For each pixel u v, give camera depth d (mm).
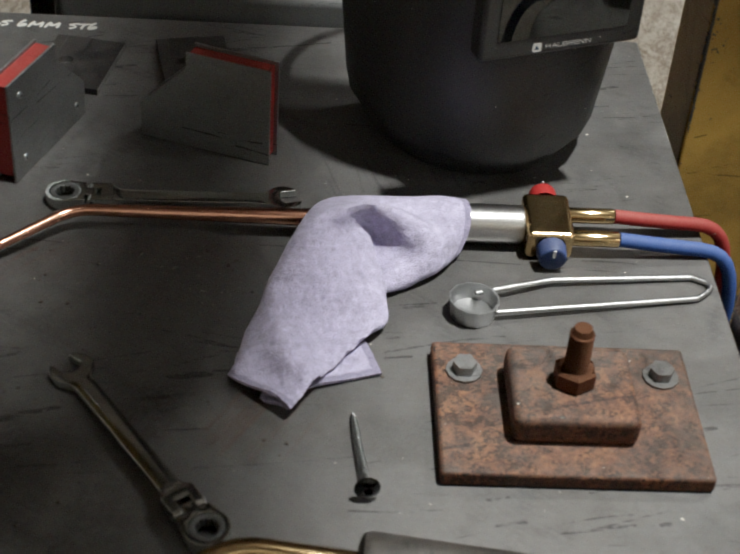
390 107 1118
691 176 1452
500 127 1086
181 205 1053
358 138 1173
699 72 1380
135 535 828
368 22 1092
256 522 842
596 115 1226
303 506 854
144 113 1144
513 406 891
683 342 997
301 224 1005
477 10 1000
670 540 853
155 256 1034
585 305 1012
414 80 1082
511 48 1017
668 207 1125
